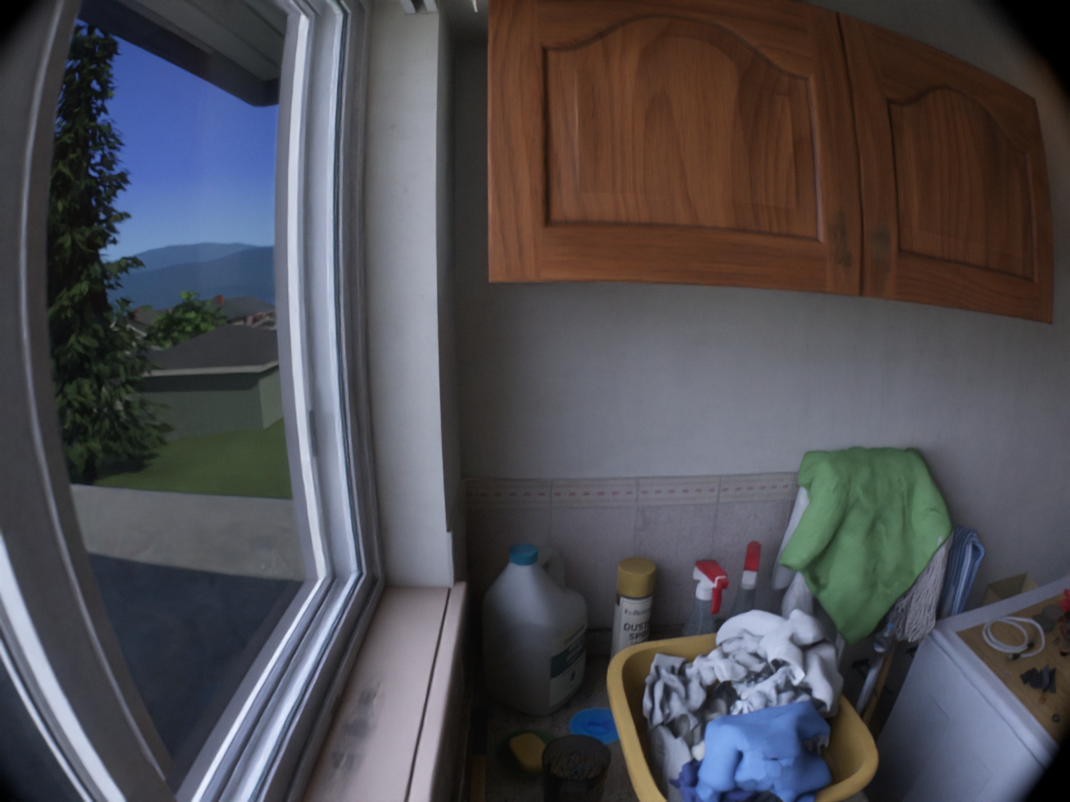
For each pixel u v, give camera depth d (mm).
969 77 532
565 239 615
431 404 762
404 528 804
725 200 602
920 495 903
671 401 983
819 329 949
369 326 738
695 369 970
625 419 991
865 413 985
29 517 177
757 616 789
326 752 481
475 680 963
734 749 499
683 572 1053
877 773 991
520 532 1033
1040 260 595
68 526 186
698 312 947
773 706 592
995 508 1038
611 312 949
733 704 605
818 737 579
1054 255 884
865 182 587
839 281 619
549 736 837
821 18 533
